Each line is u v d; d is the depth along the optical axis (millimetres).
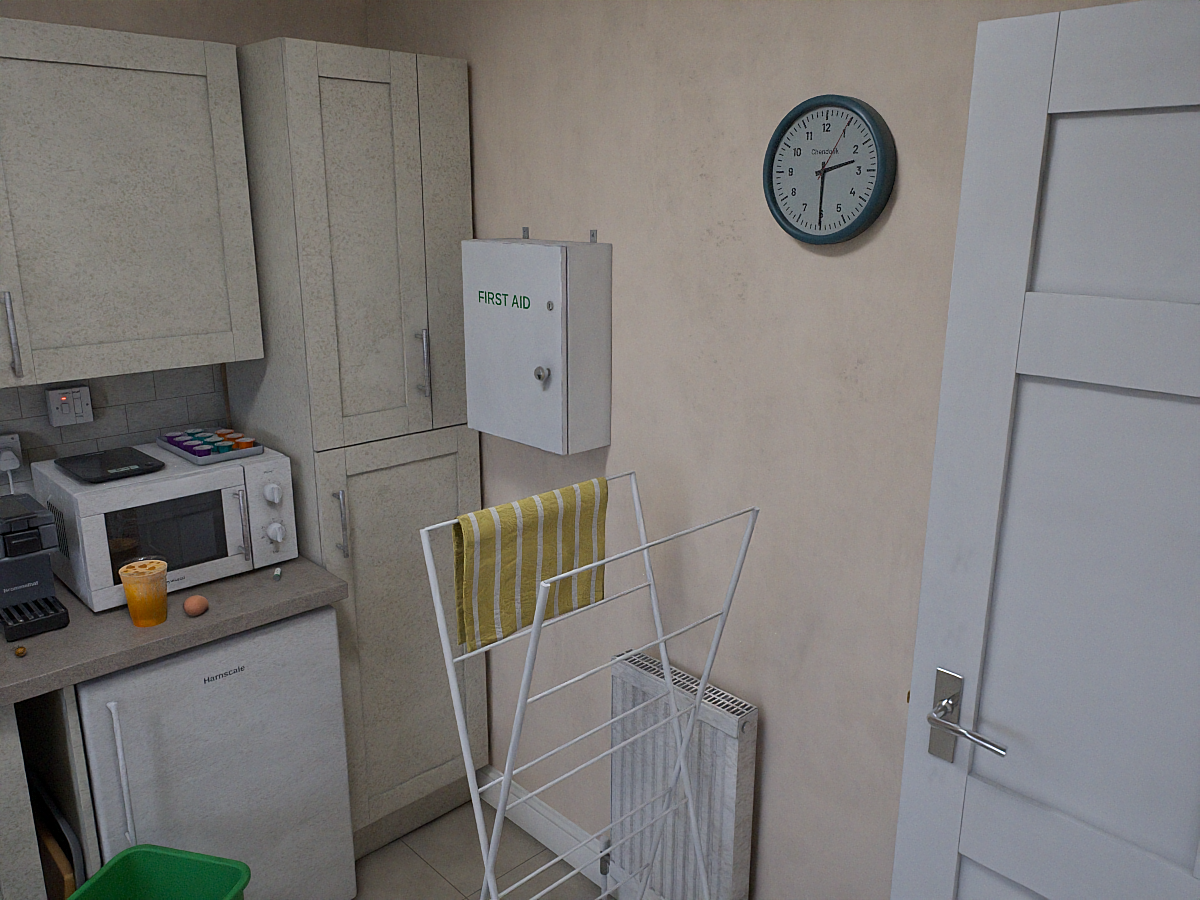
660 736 2102
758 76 1729
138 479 2045
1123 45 1128
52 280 1920
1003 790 1416
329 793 2287
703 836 2058
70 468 2060
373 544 2366
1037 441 1298
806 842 1976
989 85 1247
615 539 2243
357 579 2353
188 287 2108
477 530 1631
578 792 2533
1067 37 1170
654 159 1945
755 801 2062
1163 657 1231
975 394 1336
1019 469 1323
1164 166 1132
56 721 1935
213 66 2049
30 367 1916
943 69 1483
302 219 2067
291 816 2225
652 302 2020
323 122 2066
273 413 2331
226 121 2090
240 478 2154
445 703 2632
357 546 2334
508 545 1688
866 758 1826
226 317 2180
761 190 1768
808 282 1730
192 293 2117
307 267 2096
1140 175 1151
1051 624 1330
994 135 1254
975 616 1396
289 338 2195
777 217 1705
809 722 1913
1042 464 1299
